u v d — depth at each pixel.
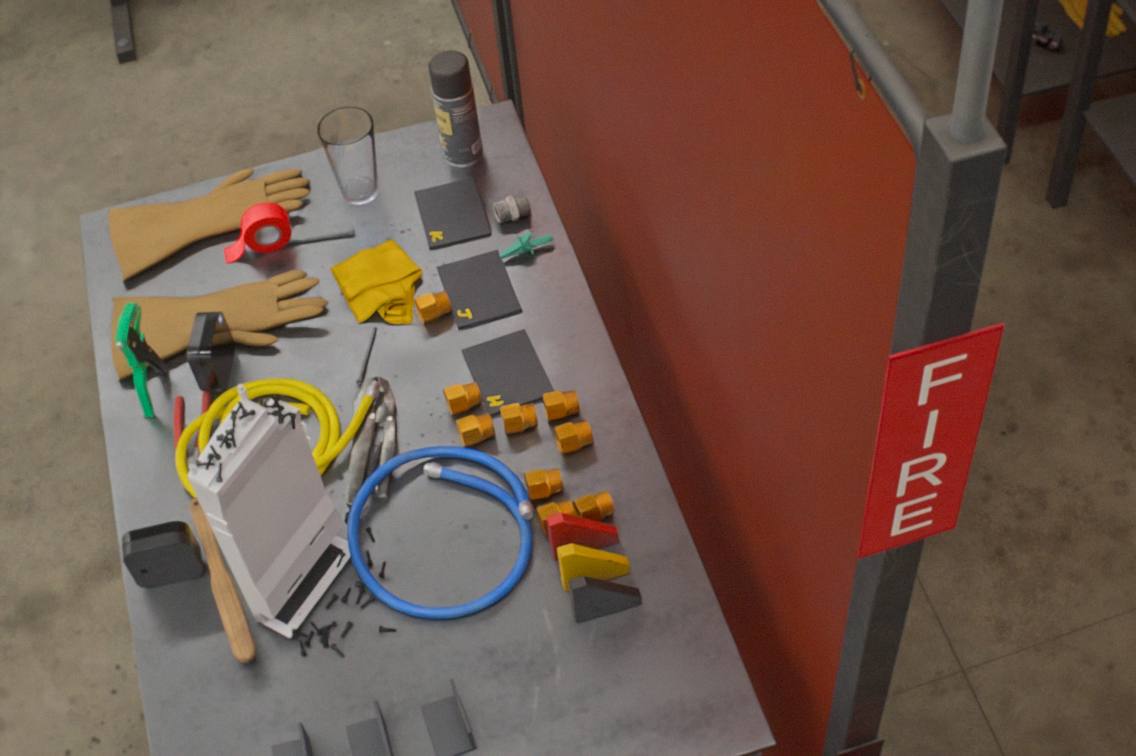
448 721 1.902
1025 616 2.895
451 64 2.374
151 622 2.022
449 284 2.351
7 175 3.874
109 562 3.115
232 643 1.956
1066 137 3.373
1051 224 3.518
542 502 2.103
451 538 2.076
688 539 2.050
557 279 2.351
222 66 4.072
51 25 4.259
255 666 1.972
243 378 2.273
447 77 2.365
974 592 2.938
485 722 1.904
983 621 2.897
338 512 2.114
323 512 1.984
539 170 2.499
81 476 3.257
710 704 1.898
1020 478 3.092
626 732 1.883
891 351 1.283
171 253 2.423
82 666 2.965
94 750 2.848
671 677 1.925
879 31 3.979
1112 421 3.162
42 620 3.036
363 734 1.898
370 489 2.104
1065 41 3.603
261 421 1.784
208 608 2.031
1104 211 3.534
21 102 4.055
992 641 2.868
